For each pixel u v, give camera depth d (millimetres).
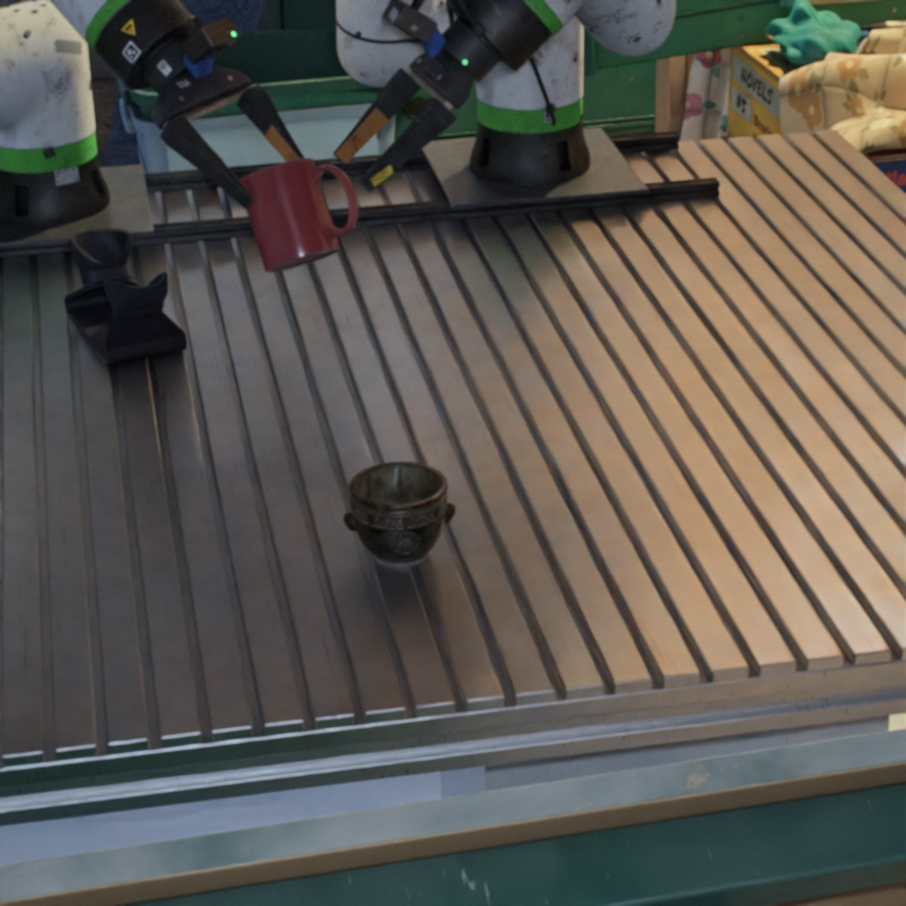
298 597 1900
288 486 2088
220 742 1724
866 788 831
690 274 2546
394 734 1750
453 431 2200
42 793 1737
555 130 2740
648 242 2654
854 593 1907
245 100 2276
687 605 1874
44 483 2130
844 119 3701
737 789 813
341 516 2031
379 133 4499
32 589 1922
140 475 2115
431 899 786
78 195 2668
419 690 1763
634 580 1914
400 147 2150
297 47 4755
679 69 4572
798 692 1818
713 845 809
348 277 2592
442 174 2797
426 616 1890
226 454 2151
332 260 2609
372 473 1962
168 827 2583
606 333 2398
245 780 1756
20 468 2133
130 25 2218
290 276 2566
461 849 801
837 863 806
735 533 1986
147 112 4384
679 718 1819
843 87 3695
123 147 5082
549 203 2742
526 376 2301
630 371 2307
